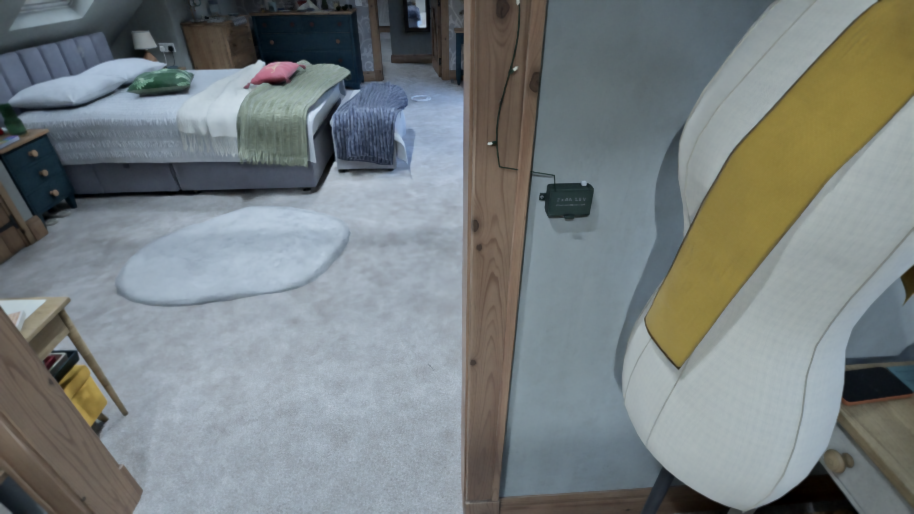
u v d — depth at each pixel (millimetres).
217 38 4518
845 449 853
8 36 2930
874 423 814
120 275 2415
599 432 1154
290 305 2239
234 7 5709
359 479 1487
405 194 3299
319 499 1430
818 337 455
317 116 3363
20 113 3029
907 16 311
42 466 1078
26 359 1041
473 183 721
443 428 1652
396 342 2025
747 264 428
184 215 3029
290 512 1395
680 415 572
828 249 385
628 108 685
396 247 2692
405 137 4359
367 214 3040
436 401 1754
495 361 953
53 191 2875
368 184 3446
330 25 5519
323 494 1444
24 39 3106
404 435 1627
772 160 382
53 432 1108
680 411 571
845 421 826
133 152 3023
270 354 1960
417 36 7330
